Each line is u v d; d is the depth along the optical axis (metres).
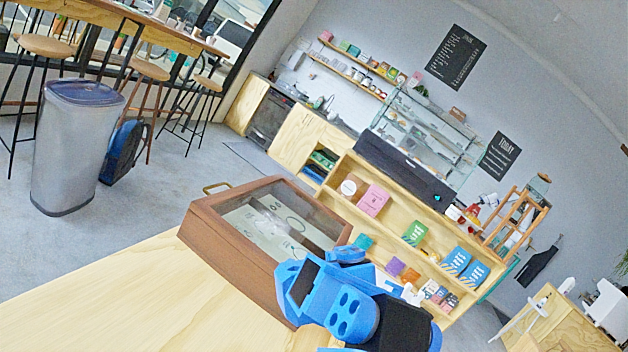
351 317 0.099
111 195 1.400
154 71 1.568
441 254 1.961
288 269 0.178
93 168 1.129
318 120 3.564
